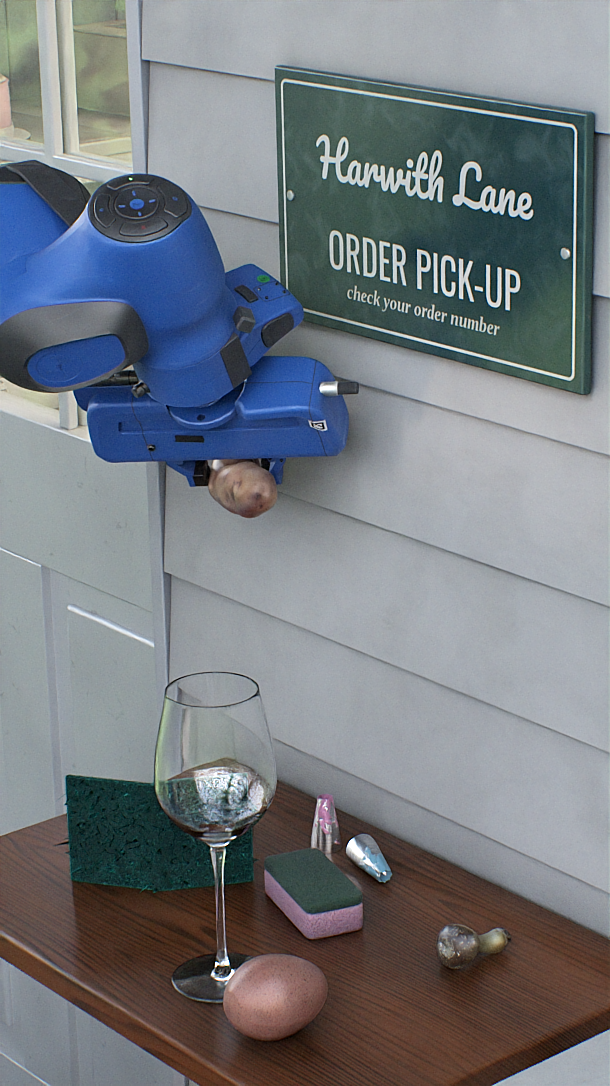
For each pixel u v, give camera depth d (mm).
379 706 2099
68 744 2774
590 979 1869
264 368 1938
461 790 2035
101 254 1773
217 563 2229
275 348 2093
